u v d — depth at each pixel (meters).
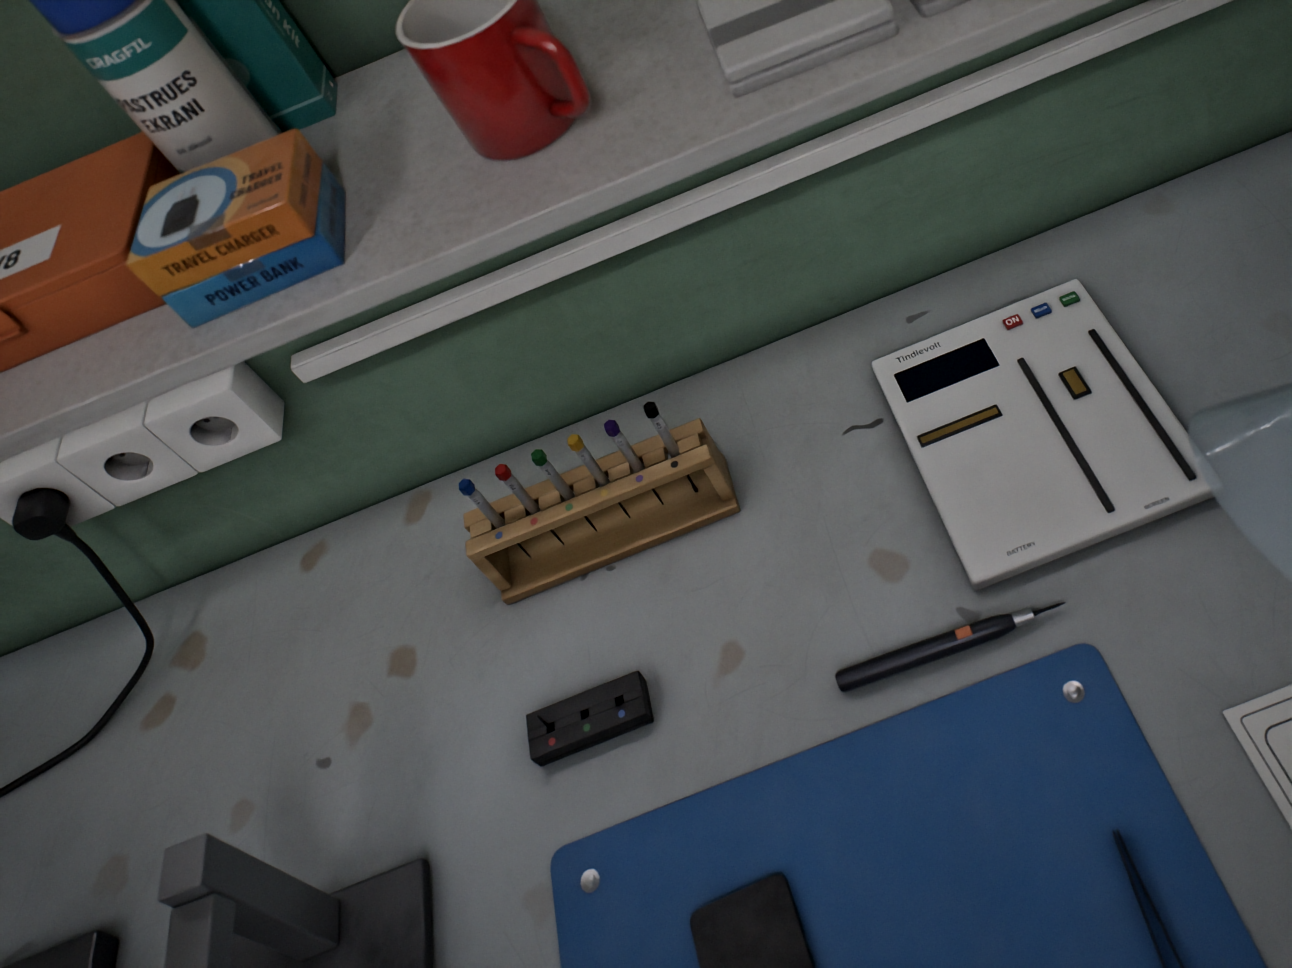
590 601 0.967
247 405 0.942
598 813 0.838
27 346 0.672
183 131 0.670
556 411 1.103
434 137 0.714
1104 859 0.715
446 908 0.825
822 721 0.834
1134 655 0.797
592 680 0.915
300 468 1.069
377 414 1.047
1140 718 0.767
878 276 1.087
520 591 0.983
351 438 1.060
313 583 1.077
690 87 0.664
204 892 0.711
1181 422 0.911
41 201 0.718
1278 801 0.707
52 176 0.737
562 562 0.991
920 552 0.903
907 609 0.873
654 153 0.630
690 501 0.993
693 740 0.854
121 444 0.936
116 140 0.808
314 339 0.971
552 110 0.652
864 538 0.927
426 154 0.703
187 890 0.705
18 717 1.076
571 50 0.736
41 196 0.722
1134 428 0.900
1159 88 1.015
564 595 0.980
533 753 0.867
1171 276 1.013
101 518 1.050
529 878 0.821
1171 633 0.800
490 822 0.859
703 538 0.976
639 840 0.813
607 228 0.957
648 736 0.868
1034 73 0.944
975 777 0.772
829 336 1.090
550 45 0.600
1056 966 0.684
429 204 0.665
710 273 1.031
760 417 1.048
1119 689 0.785
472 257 0.634
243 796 0.941
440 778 0.897
